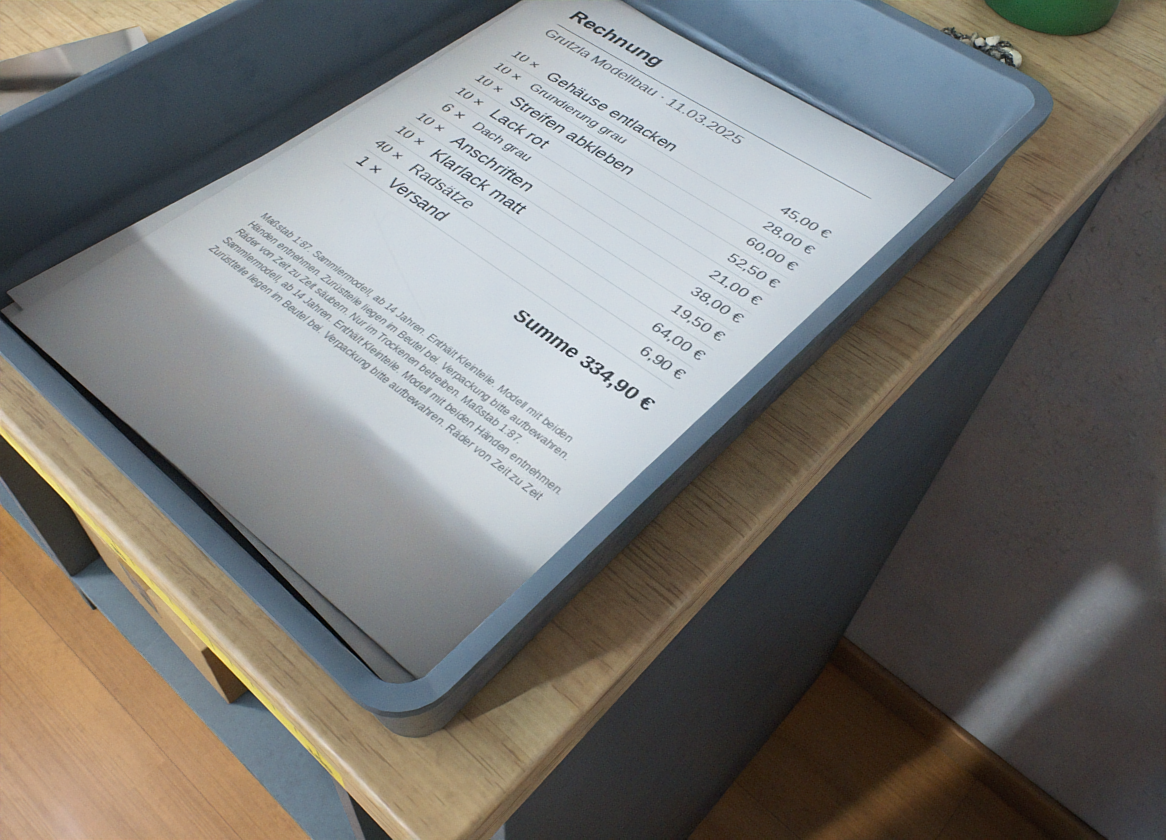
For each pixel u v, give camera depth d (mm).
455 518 346
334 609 327
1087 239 715
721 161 454
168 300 393
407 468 357
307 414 367
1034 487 881
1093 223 705
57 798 1123
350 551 338
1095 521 858
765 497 367
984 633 1040
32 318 385
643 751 556
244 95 440
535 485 355
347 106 467
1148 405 759
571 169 447
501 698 321
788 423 386
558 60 489
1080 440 819
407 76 481
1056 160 478
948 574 1024
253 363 379
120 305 391
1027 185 468
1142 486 805
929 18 536
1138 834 1062
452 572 335
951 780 1182
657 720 534
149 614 1161
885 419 532
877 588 1118
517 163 447
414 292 402
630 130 463
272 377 376
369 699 263
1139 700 946
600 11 512
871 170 454
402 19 482
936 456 818
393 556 337
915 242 366
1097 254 717
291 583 331
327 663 268
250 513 344
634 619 338
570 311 401
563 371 384
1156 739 961
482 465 359
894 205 442
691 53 496
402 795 304
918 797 1169
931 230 373
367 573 334
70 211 409
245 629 330
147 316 388
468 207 430
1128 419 778
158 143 422
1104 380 772
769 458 377
